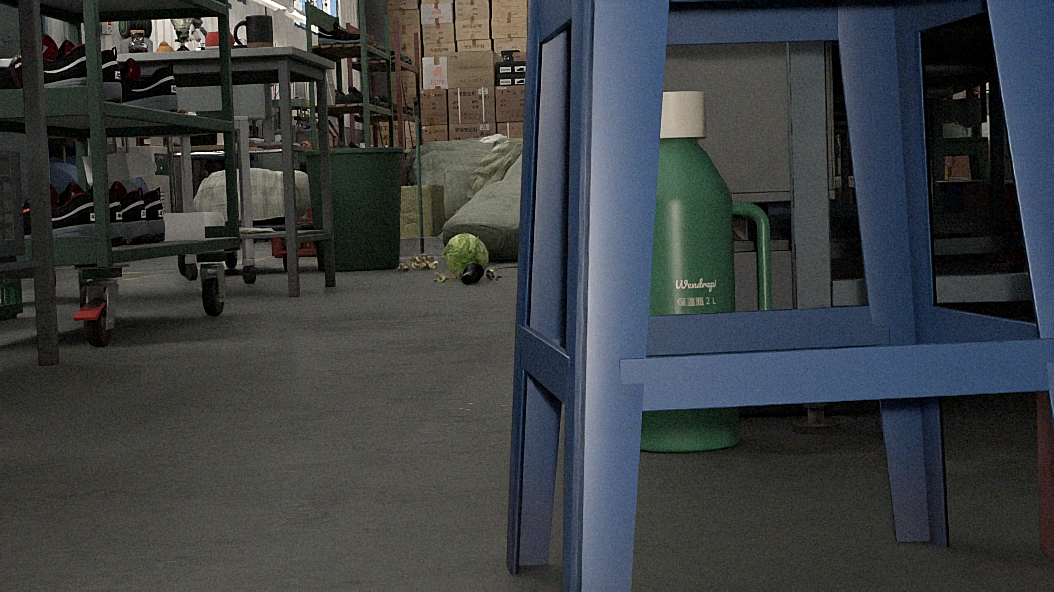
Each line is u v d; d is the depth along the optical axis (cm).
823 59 179.3
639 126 90.7
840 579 114.2
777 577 115.5
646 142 90.7
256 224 722.4
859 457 165.0
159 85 397.7
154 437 199.0
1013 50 93.2
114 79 353.7
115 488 163.3
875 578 114.2
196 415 218.7
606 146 90.5
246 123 585.4
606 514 90.1
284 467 172.3
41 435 204.8
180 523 143.7
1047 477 117.5
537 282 119.7
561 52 117.9
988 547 122.5
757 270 195.2
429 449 180.9
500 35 2149.1
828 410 200.3
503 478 160.3
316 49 1000.7
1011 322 105.6
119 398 242.2
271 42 505.0
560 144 118.7
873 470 157.2
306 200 728.7
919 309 122.1
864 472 156.3
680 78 187.2
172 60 493.5
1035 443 169.7
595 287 90.2
